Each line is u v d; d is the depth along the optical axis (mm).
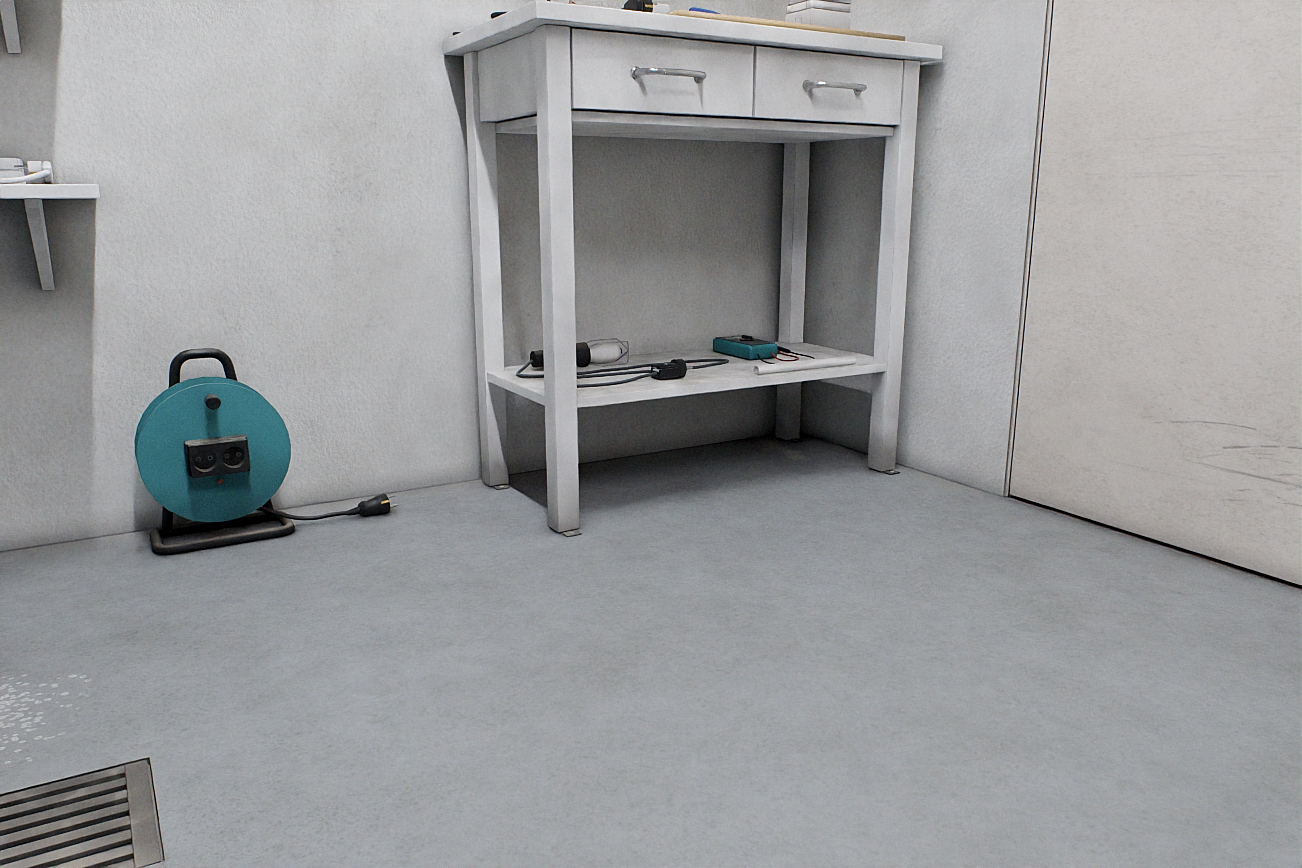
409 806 968
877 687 1204
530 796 984
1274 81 1439
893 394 2117
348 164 1835
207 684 1212
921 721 1125
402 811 960
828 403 2417
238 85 1711
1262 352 1504
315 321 1865
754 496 1982
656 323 2259
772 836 921
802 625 1381
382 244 1899
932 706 1158
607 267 2163
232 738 1090
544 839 918
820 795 985
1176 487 1655
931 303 2082
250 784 1003
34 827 932
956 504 1928
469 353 2039
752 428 2471
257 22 1705
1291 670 1241
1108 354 1736
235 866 879
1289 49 1415
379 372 1950
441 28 1870
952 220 2004
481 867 879
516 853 898
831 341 2378
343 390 1920
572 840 916
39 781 1006
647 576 1562
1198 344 1591
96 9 1580
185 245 1722
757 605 1449
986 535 1749
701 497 1976
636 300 2219
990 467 1999
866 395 2294
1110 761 1042
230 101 1710
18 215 1585
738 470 2173
